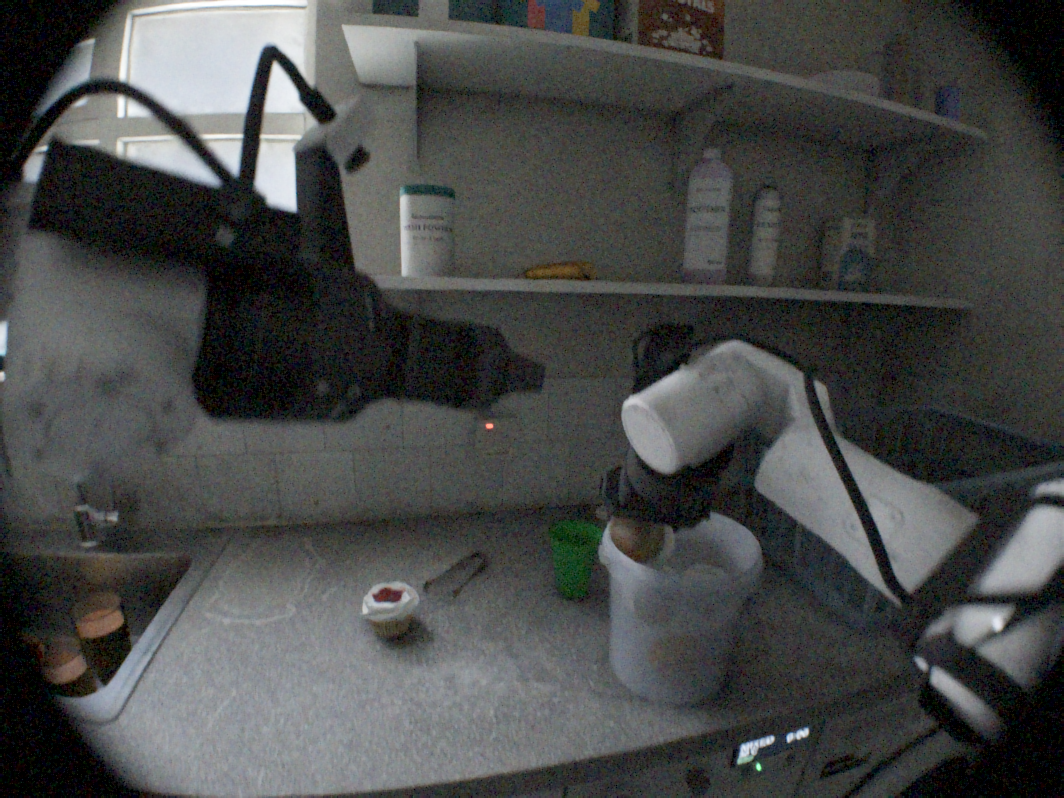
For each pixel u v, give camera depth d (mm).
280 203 1007
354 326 239
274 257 197
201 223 172
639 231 1030
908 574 265
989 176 939
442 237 761
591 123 961
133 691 529
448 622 719
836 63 1047
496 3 789
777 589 811
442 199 749
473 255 966
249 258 191
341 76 844
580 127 958
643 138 990
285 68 222
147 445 175
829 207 1119
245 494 956
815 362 1200
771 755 641
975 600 155
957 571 239
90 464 166
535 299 1012
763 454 977
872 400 1260
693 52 793
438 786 468
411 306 960
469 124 912
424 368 277
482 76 824
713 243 894
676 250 1057
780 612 750
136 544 854
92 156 142
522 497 1092
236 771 452
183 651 612
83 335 143
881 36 1057
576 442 1092
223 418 220
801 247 1124
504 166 943
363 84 853
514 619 731
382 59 748
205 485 934
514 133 933
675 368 423
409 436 1006
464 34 667
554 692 595
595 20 772
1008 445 894
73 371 136
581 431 1089
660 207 1029
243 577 793
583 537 817
